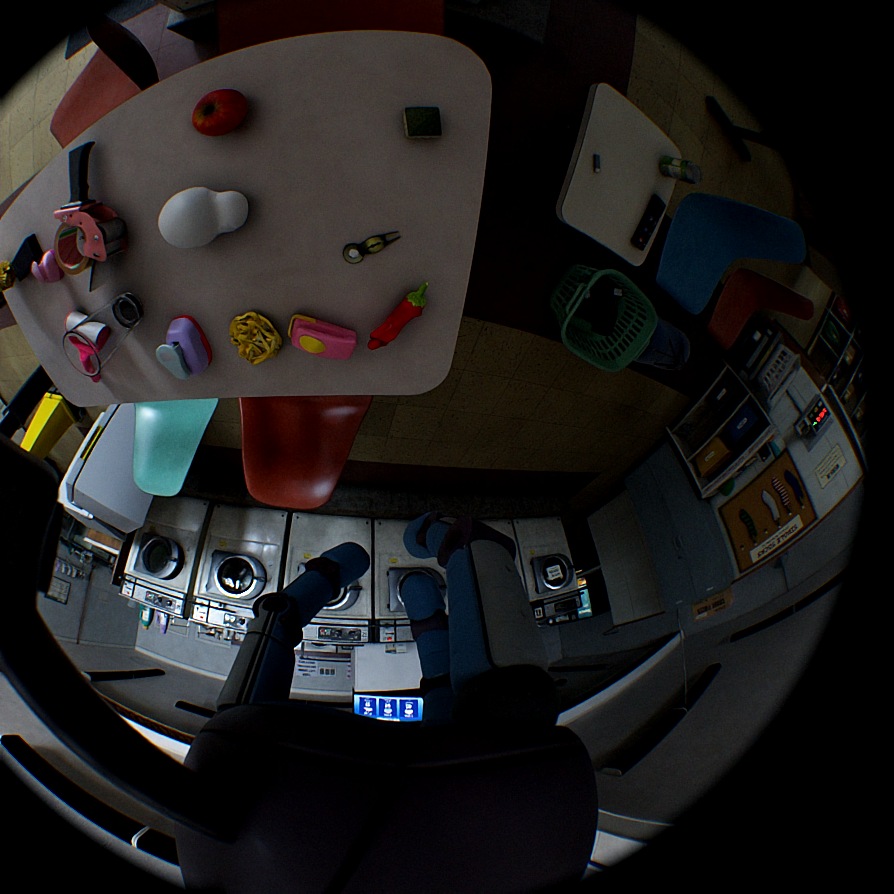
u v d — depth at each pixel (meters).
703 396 1.317
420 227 0.315
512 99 0.423
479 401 1.588
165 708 1.844
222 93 0.120
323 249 0.340
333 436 0.899
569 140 0.475
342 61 0.129
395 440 1.868
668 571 1.454
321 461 0.860
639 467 2.118
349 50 0.115
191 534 1.899
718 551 0.974
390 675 1.762
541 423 1.737
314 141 0.219
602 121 0.222
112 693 1.465
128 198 0.218
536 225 0.811
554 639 5.770
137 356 0.451
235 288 0.374
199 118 0.136
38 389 0.429
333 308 0.414
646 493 1.972
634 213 0.383
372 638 1.763
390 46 0.110
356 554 0.129
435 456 2.016
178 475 0.811
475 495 2.409
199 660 4.470
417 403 1.605
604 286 0.866
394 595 1.854
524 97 0.403
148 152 0.174
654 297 0.919
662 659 1.948
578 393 1.510
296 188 0.268
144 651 4.078
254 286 0.376
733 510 1.007
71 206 0.157
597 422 1.726
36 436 1.059
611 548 2.555
